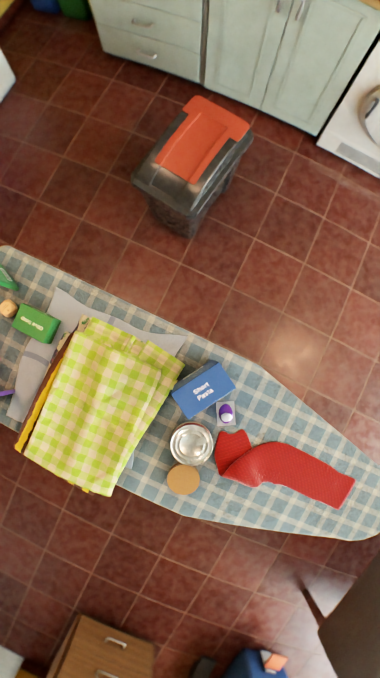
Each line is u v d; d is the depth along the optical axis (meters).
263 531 1.639
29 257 0.800
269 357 1.668
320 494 0.774
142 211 1.693
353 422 1.656
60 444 0.756
